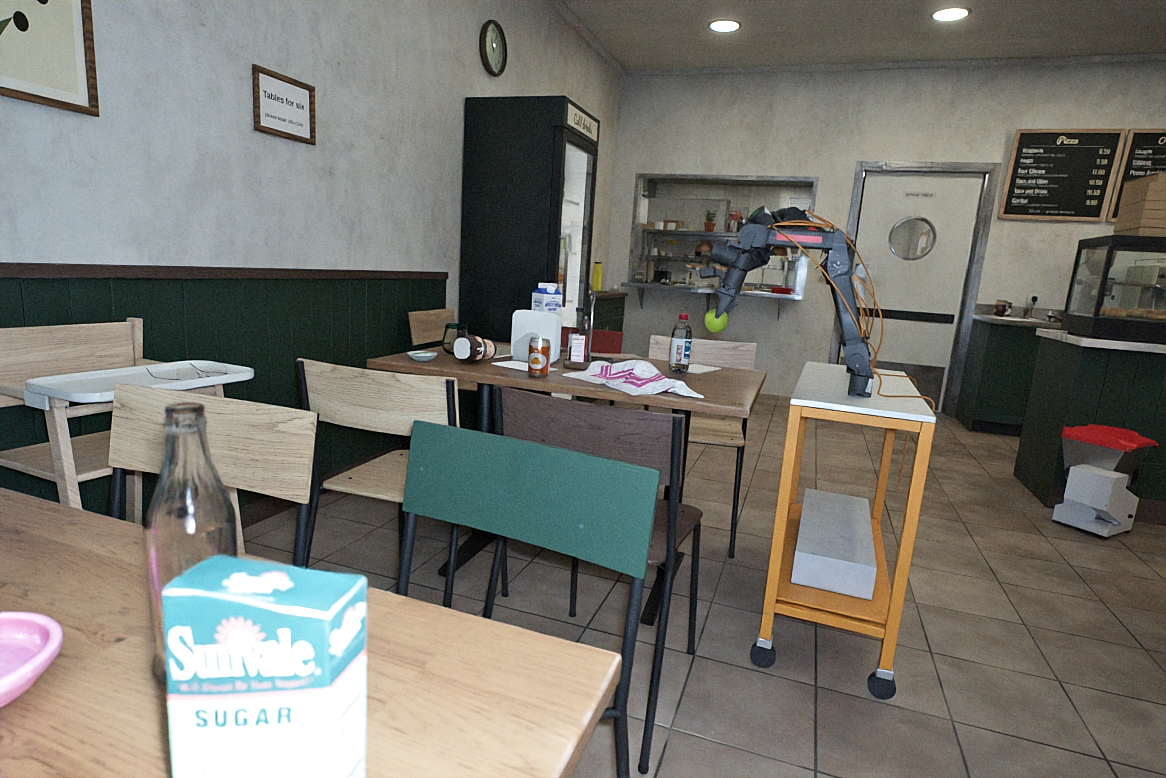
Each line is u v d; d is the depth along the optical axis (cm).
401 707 50.2
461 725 48.7
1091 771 154.1
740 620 210.9
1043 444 358.6
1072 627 220.7
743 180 602.7
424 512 114.5
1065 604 236.9
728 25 483.7
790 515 245.3
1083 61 497.0
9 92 163.6
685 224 975.0
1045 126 515.4
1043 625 220.8
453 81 352.6
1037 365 384.3
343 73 274.4
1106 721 172.7
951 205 550.1
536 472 106.5
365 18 282.6
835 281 177.7
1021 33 462.6
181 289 215.7
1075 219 516.4
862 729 163.2
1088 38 463.5
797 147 577.4
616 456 141.6
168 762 43.4
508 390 150.2
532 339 195.1
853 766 150.6
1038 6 417.5
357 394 165.4
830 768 149.5
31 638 53.1
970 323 553.8
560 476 104.4
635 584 97.3
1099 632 218.6
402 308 333.3
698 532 179.4
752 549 266.2
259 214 242.8
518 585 223.9
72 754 43.6
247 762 32.5
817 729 162.2
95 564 68.6
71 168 180.8
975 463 421.9
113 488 128.6
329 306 282.8
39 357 163.8
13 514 79.2
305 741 31.9
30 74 168.5
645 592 225.0
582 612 209.2
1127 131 498.9
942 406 577.2
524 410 149.3
